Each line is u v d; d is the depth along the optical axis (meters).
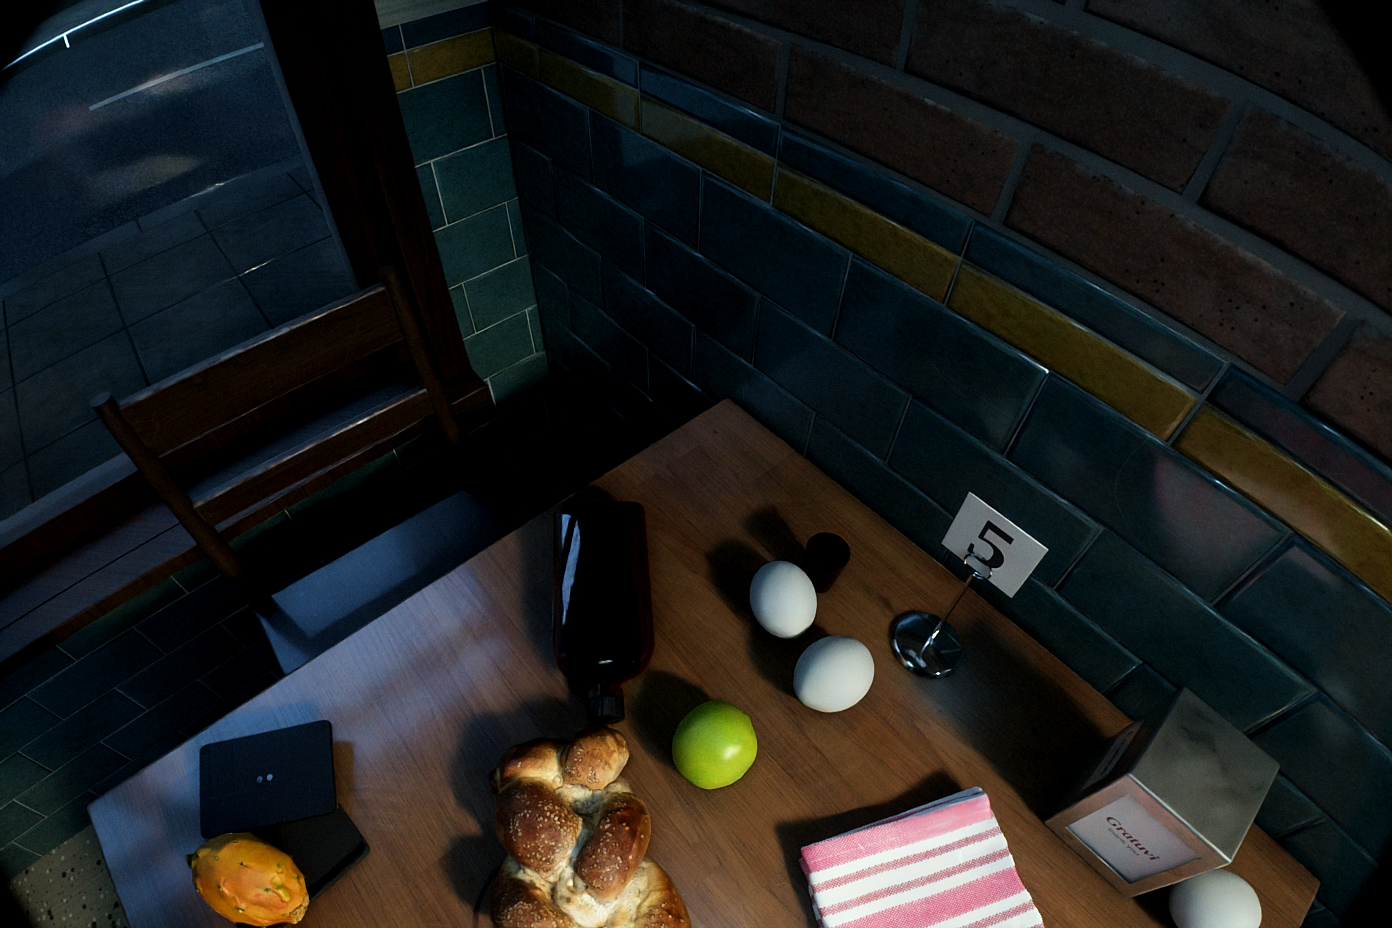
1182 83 0.351
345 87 0.804
